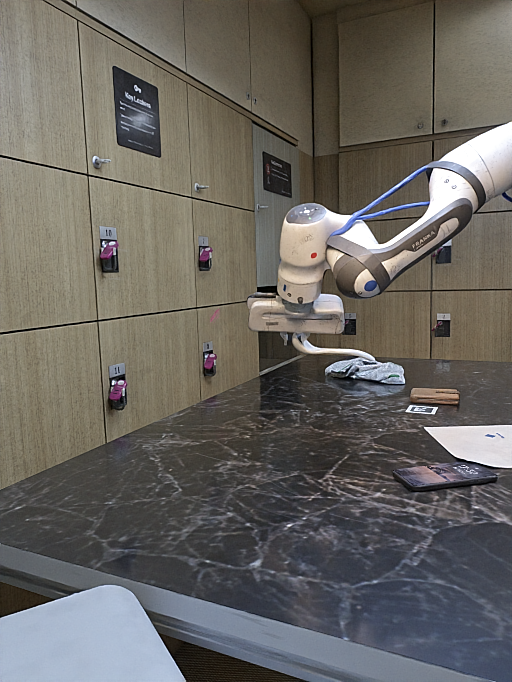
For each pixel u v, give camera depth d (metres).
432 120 2.381
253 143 2.006
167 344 1.532
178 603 0.572
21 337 1.071
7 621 0.481
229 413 1.308
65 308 1.175
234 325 1.904
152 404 1.474
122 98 1.324
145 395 1.444
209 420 1.250
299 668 0.528
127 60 1.342
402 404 1.345
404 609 0.531
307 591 0.566
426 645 0.480
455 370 1.773
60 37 1.143
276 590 0.570
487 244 2.344
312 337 2.730
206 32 1.681
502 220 2.306
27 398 1.088
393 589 0.565
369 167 2.525
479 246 2.359
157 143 1.459
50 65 1.120
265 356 2.638
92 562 0.638
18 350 1.065
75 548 0.672
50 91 1.122
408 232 0.883
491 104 2.269
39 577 0.681
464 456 0.952
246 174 1.960
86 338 1.236
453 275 2.421
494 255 2.337
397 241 0.882
